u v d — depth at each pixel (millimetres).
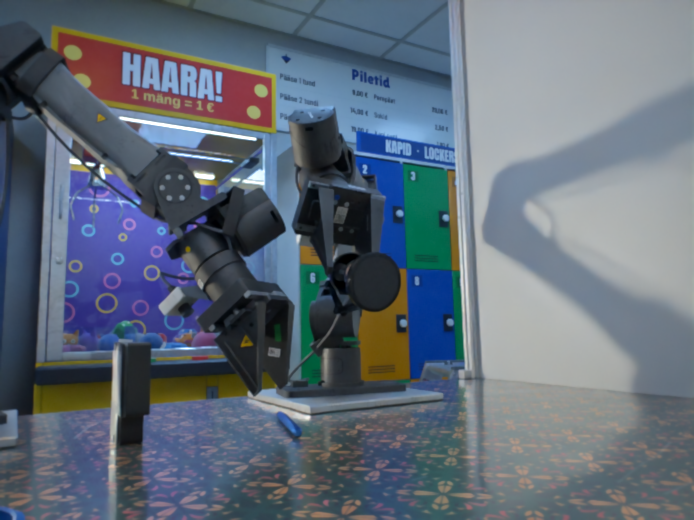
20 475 415
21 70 607
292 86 3149
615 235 865
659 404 707
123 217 2584
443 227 2967
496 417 630
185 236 650
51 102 617
